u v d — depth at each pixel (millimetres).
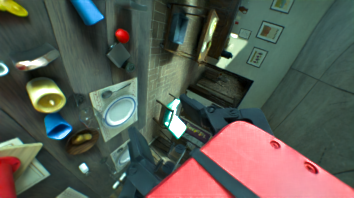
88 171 533
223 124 83
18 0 201
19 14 203
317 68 1506
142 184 62
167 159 3303
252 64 2917
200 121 110
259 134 61
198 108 102
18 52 228
